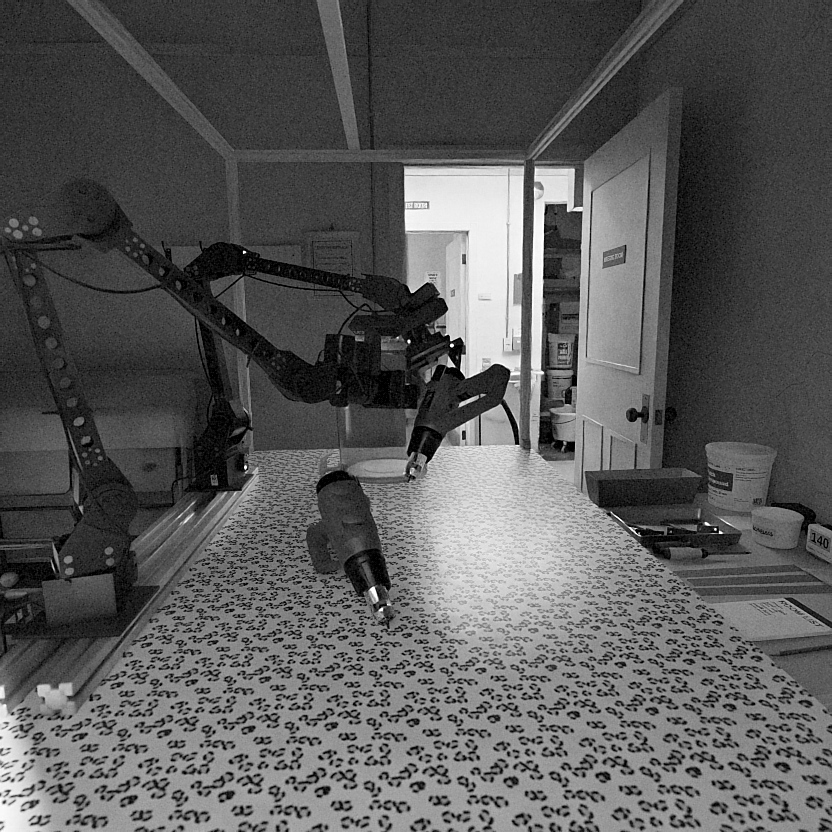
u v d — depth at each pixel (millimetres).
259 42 2631
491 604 916
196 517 1218
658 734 626
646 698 685
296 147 2711
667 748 605
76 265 2744
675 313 2442
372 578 859
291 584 994
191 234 2749
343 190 2753
